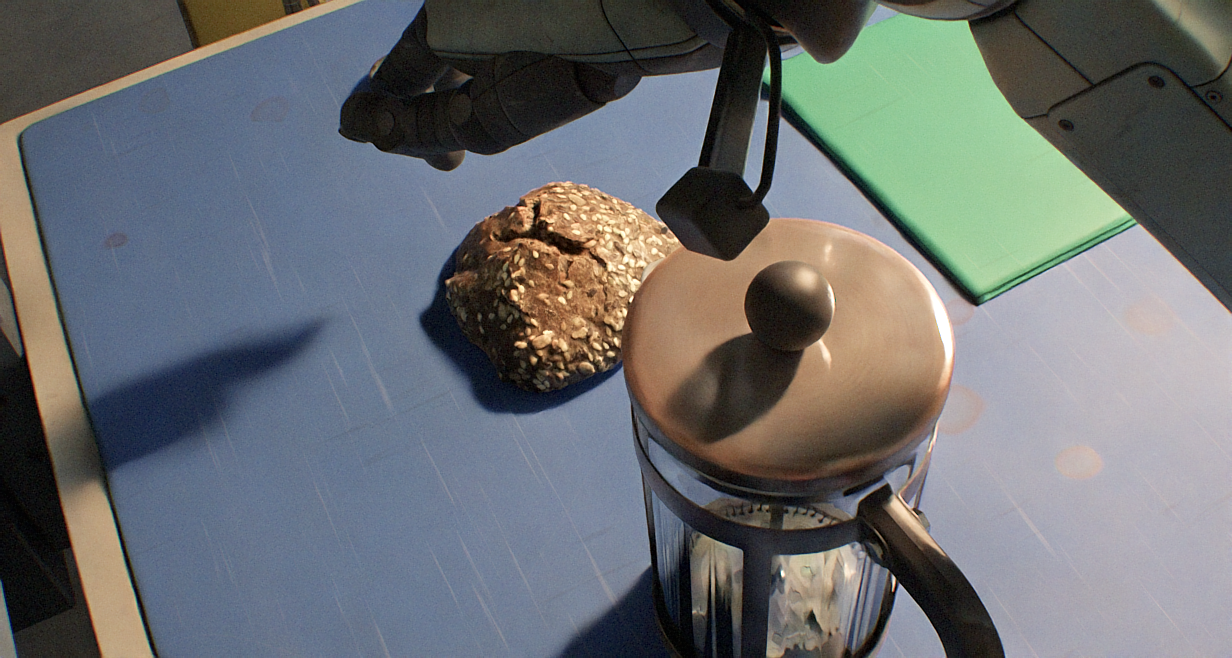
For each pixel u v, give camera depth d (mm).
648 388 390
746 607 434
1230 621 507
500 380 612
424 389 612
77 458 602
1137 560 528
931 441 408
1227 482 548
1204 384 582
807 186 679
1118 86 325
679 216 339
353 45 783
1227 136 317
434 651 526
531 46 438
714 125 361
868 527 392
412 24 485
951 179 670
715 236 334
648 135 713
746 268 418
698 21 392
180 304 657
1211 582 519
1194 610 512
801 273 379
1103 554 532
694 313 407
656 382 391
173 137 742
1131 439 566
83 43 2347
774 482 370
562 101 444
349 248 674
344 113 513
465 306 623
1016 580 527
